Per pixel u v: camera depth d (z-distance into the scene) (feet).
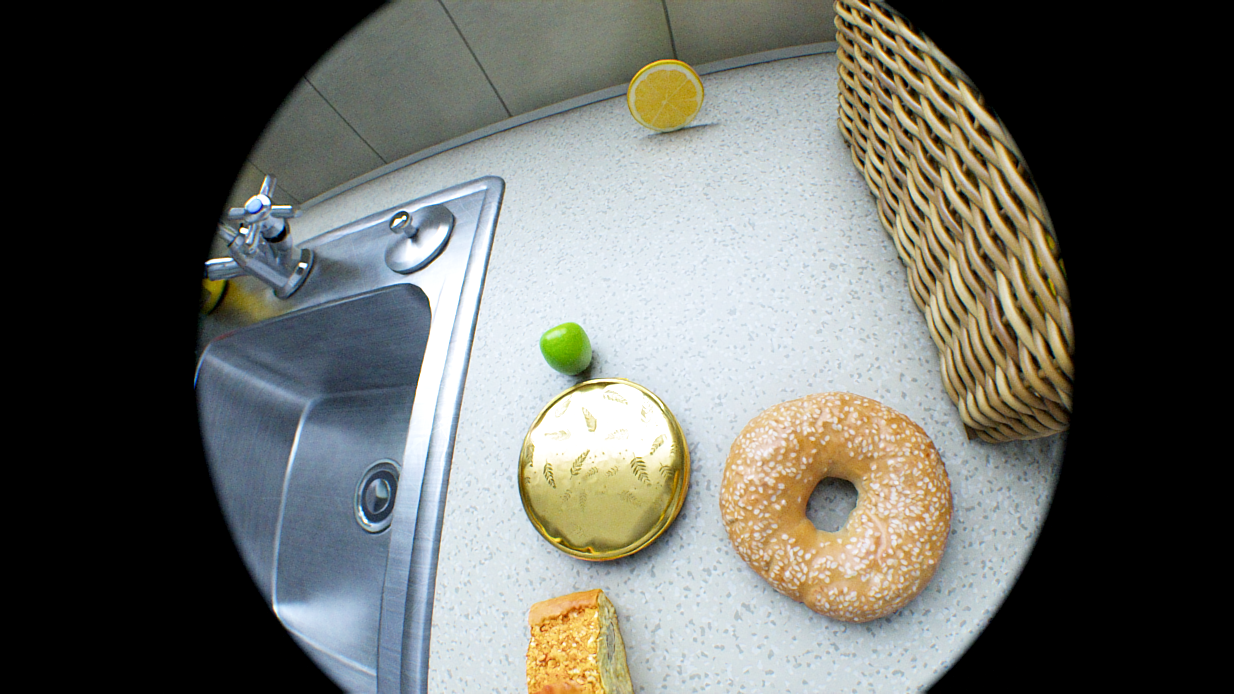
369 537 1.333
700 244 0.729
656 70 0.741
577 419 0.612
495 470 0.668
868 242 0.634
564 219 0.860
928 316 0.519
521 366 0.737
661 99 0.802
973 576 0.417
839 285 0.620
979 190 0.331
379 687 0.559
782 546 0.441
